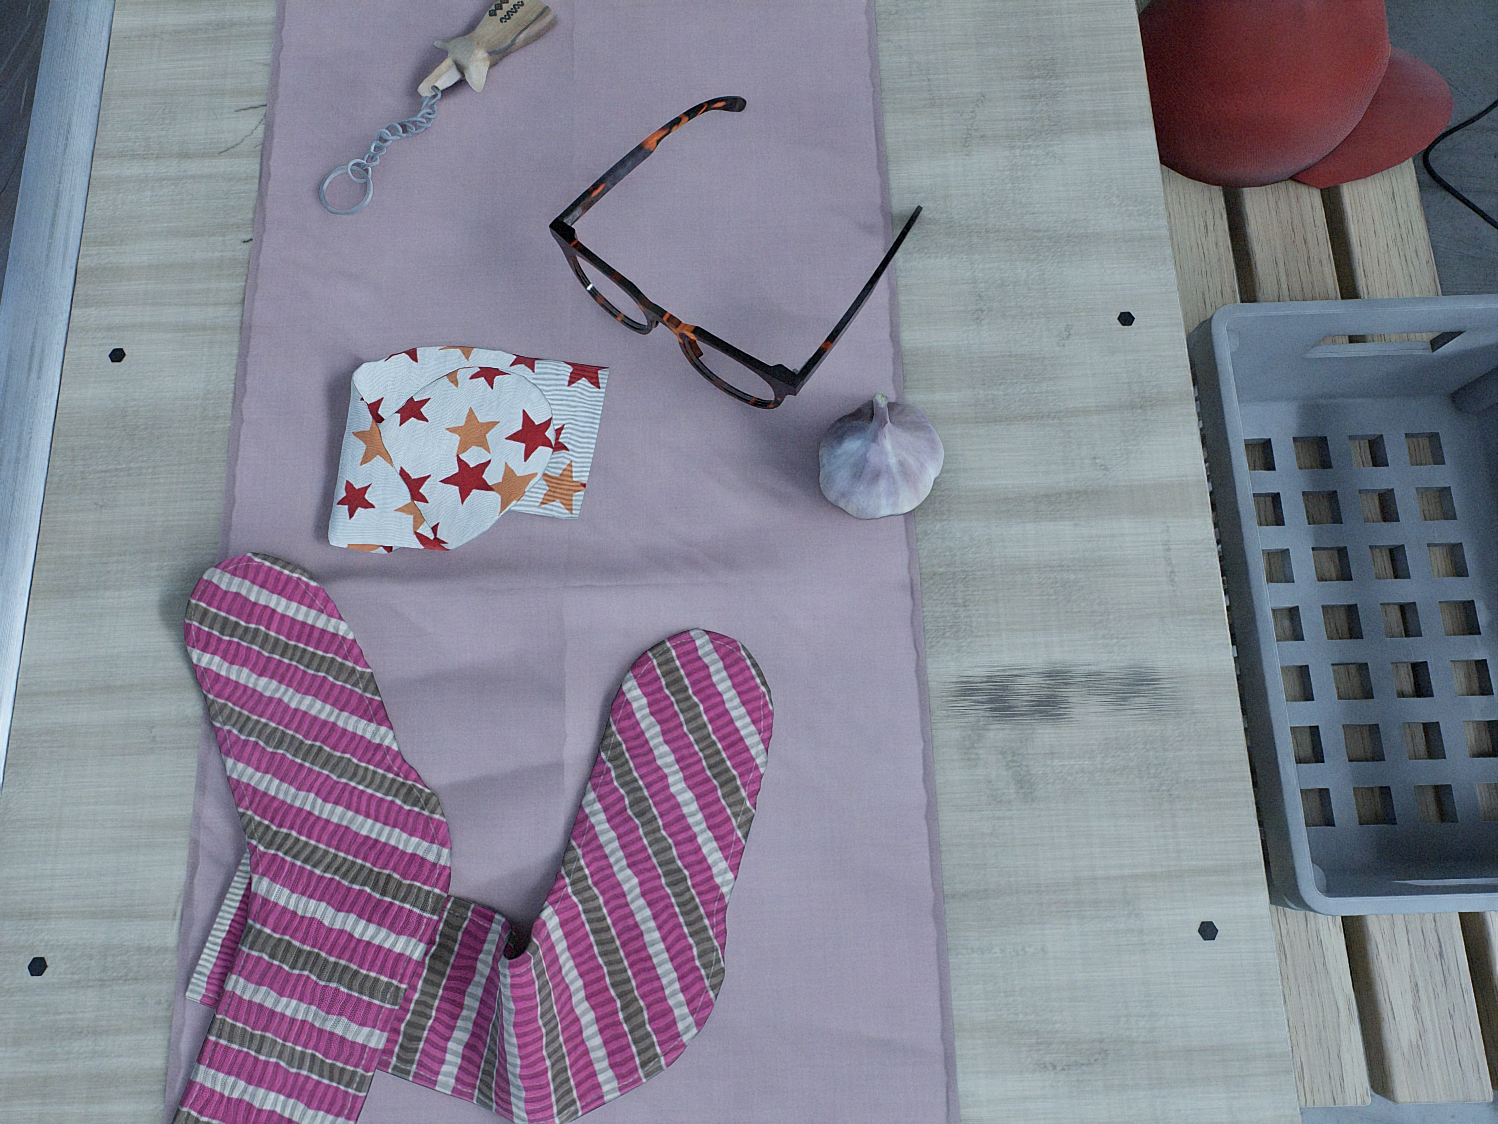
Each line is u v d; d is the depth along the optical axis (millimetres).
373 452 446
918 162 493
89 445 465
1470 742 665
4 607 444
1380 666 666
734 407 462
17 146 775
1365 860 637
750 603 436
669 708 425
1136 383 463
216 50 516
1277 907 642
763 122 499
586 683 433
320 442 462
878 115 499
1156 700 428
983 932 407
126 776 428
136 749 431
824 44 509
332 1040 392
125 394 471
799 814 418
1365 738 667
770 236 483
